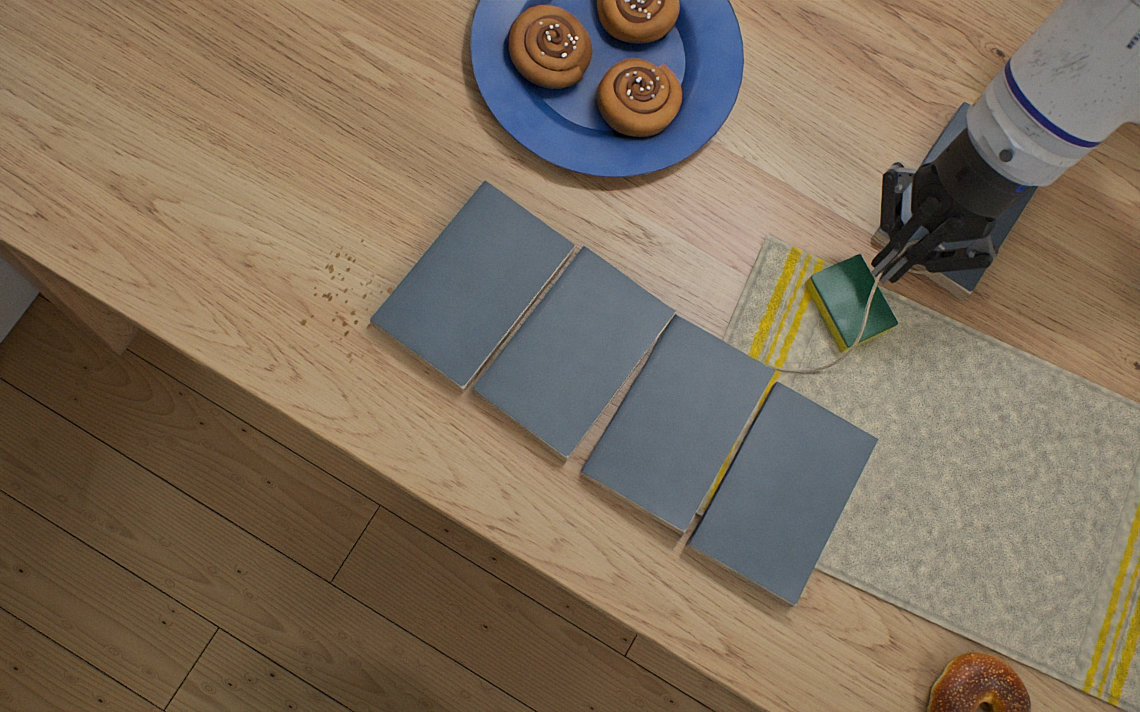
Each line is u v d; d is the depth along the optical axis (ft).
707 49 4.005
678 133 3.913
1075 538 3.745
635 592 3.589
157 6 3.916
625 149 3.883
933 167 3.421
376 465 3.611
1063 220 4.033
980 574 3.688
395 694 5.772
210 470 5.954
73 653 5.689
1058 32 2.988
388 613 5.864
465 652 5.852
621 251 3.856
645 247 3.867
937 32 4.168
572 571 3.587
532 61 3.866
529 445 3.670
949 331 3.879
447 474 3.624
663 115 3.855
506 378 3.647
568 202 3.881
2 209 3.699
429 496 3.602
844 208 3.968
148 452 5.948
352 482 6.005
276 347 3.672
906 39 4.150
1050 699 3.626
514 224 3.771
